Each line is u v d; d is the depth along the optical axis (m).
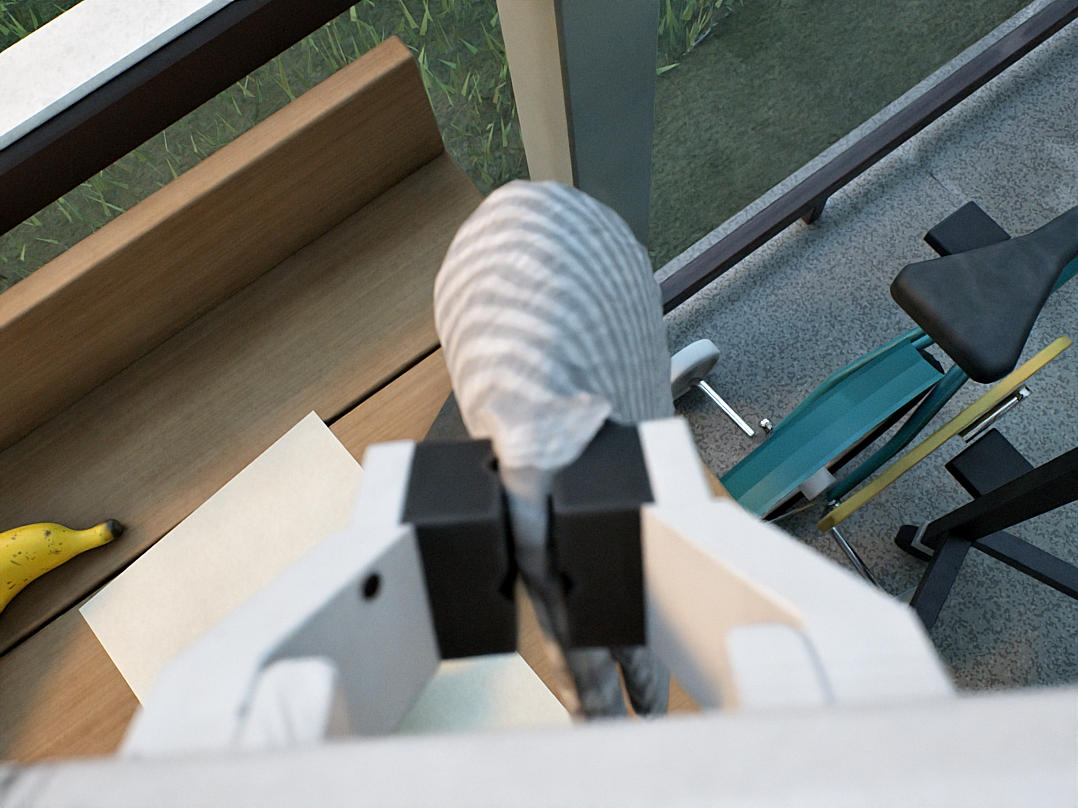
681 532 0.075
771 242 1.429
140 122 0.464
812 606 0.065
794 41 1.545
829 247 1.415
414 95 0.492
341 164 0.501
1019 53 1.372
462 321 0.119
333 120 0.469
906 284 0.817
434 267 0.528
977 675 1.202
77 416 0.524
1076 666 1.192
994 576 1.238
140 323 0.504
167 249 0.470
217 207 0.467
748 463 0.919
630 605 0.086
